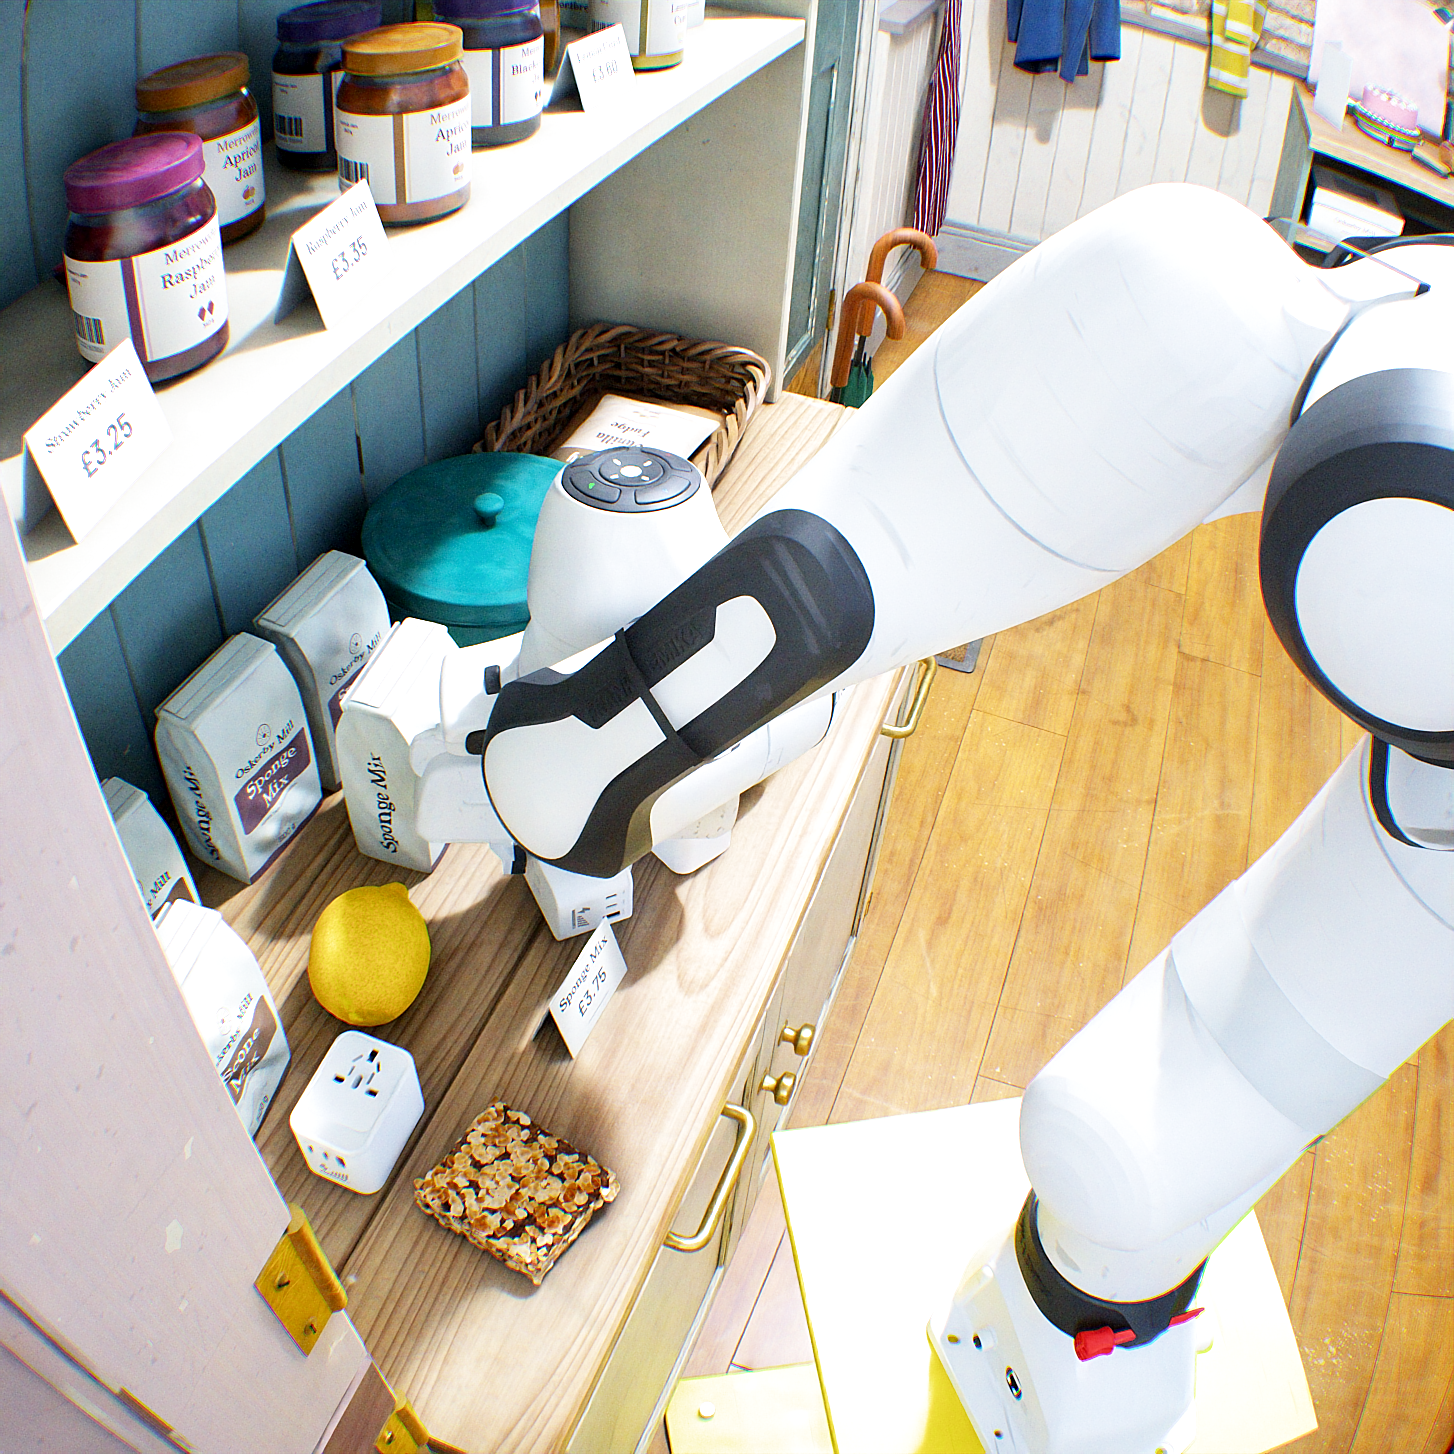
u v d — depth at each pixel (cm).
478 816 79.3
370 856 89.6
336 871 88.5
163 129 59.8
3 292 60.9
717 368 131.3
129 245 49.4
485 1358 64.2
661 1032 80.9
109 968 17.4
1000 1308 72.9
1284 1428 70.8
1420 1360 141.0
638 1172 73.6
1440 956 40.0
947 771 224.8
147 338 52.4
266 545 96.2
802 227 258.5
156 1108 19.4
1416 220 299.4
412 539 99.4
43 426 43.8
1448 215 293.8
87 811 16.1
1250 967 47.3
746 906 88.5
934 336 44.1
